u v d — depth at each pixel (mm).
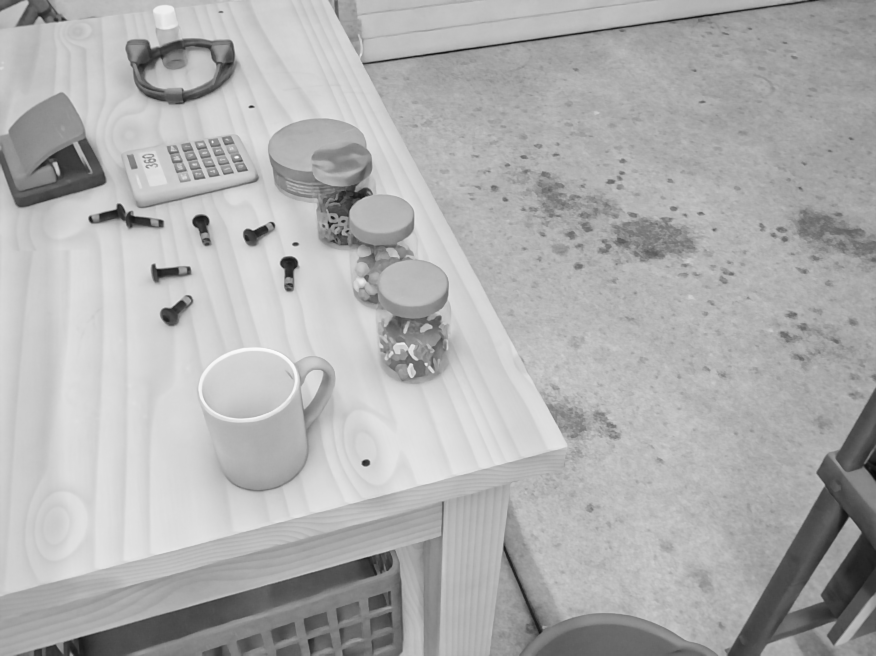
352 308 864
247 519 685
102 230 950
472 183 2505
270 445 663
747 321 2099
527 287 2179
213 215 972
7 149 996
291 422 666
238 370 700
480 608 1002
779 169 2578
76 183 991
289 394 712
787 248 2306
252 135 1094
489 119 2764
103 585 669
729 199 2464
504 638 1508
